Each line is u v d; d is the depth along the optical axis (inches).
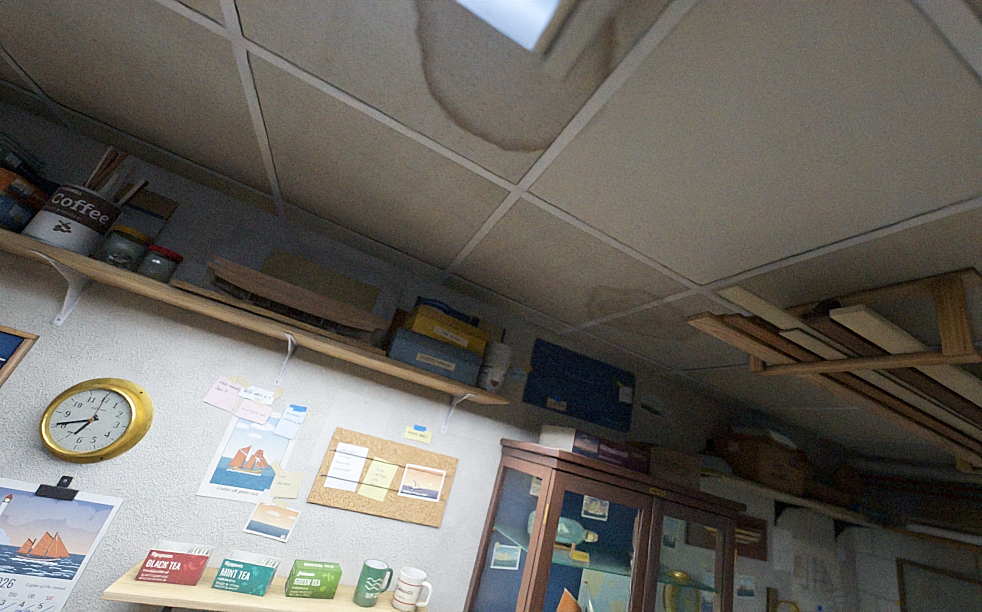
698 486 57.26
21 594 35.75
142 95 35.87
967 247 27.57
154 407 42.92
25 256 40.00
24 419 38.52
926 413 42.83
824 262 32.98
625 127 25.66
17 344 39.21
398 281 58.11
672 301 46.42
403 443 53.08
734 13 18.32
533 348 65.33
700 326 36.25
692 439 75.91
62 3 28.22
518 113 26.80
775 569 77.08
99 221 37.52
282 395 48.35
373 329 47.38
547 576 40.76
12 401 38.46
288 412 48.05
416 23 22.74
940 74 18.43
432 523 51.92
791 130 22.89
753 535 74.26
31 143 43.71
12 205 34.56
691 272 39.54
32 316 40.48
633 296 47.75
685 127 24.52
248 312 39.75
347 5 22.81
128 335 43.41
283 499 45.93
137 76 33.57
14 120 43.55
